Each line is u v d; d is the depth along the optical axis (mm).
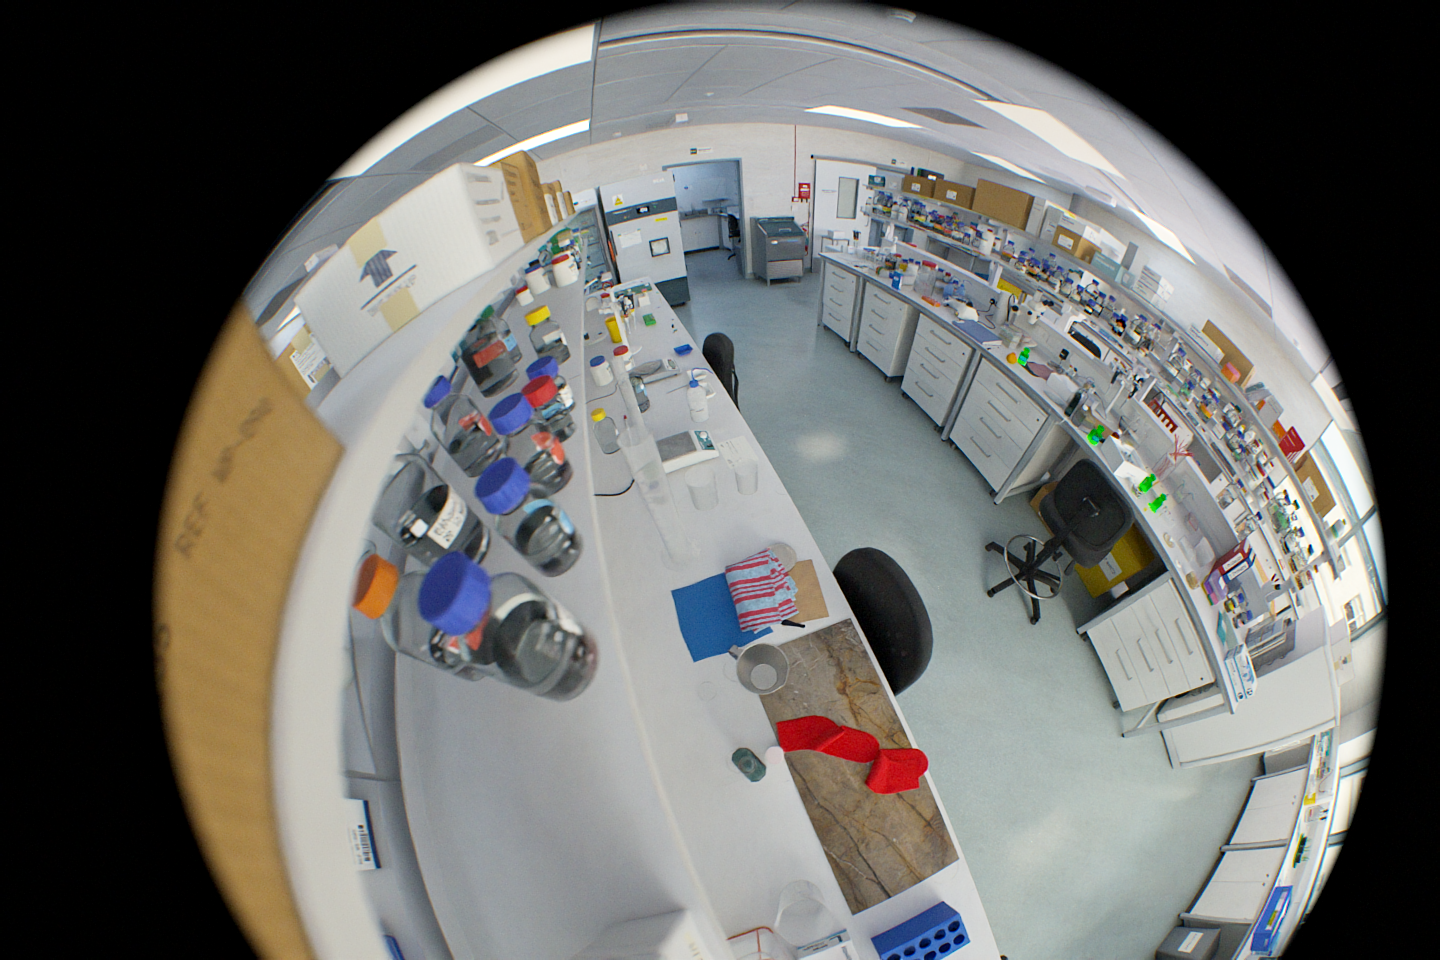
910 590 809
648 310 1832
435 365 113
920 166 2428
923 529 2137
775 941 628
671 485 1139
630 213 2224
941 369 2103
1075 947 1030
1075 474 1170
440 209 99
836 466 2347
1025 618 1890
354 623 361
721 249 5272
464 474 470
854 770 792
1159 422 1173
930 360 2153
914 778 774
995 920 1223
